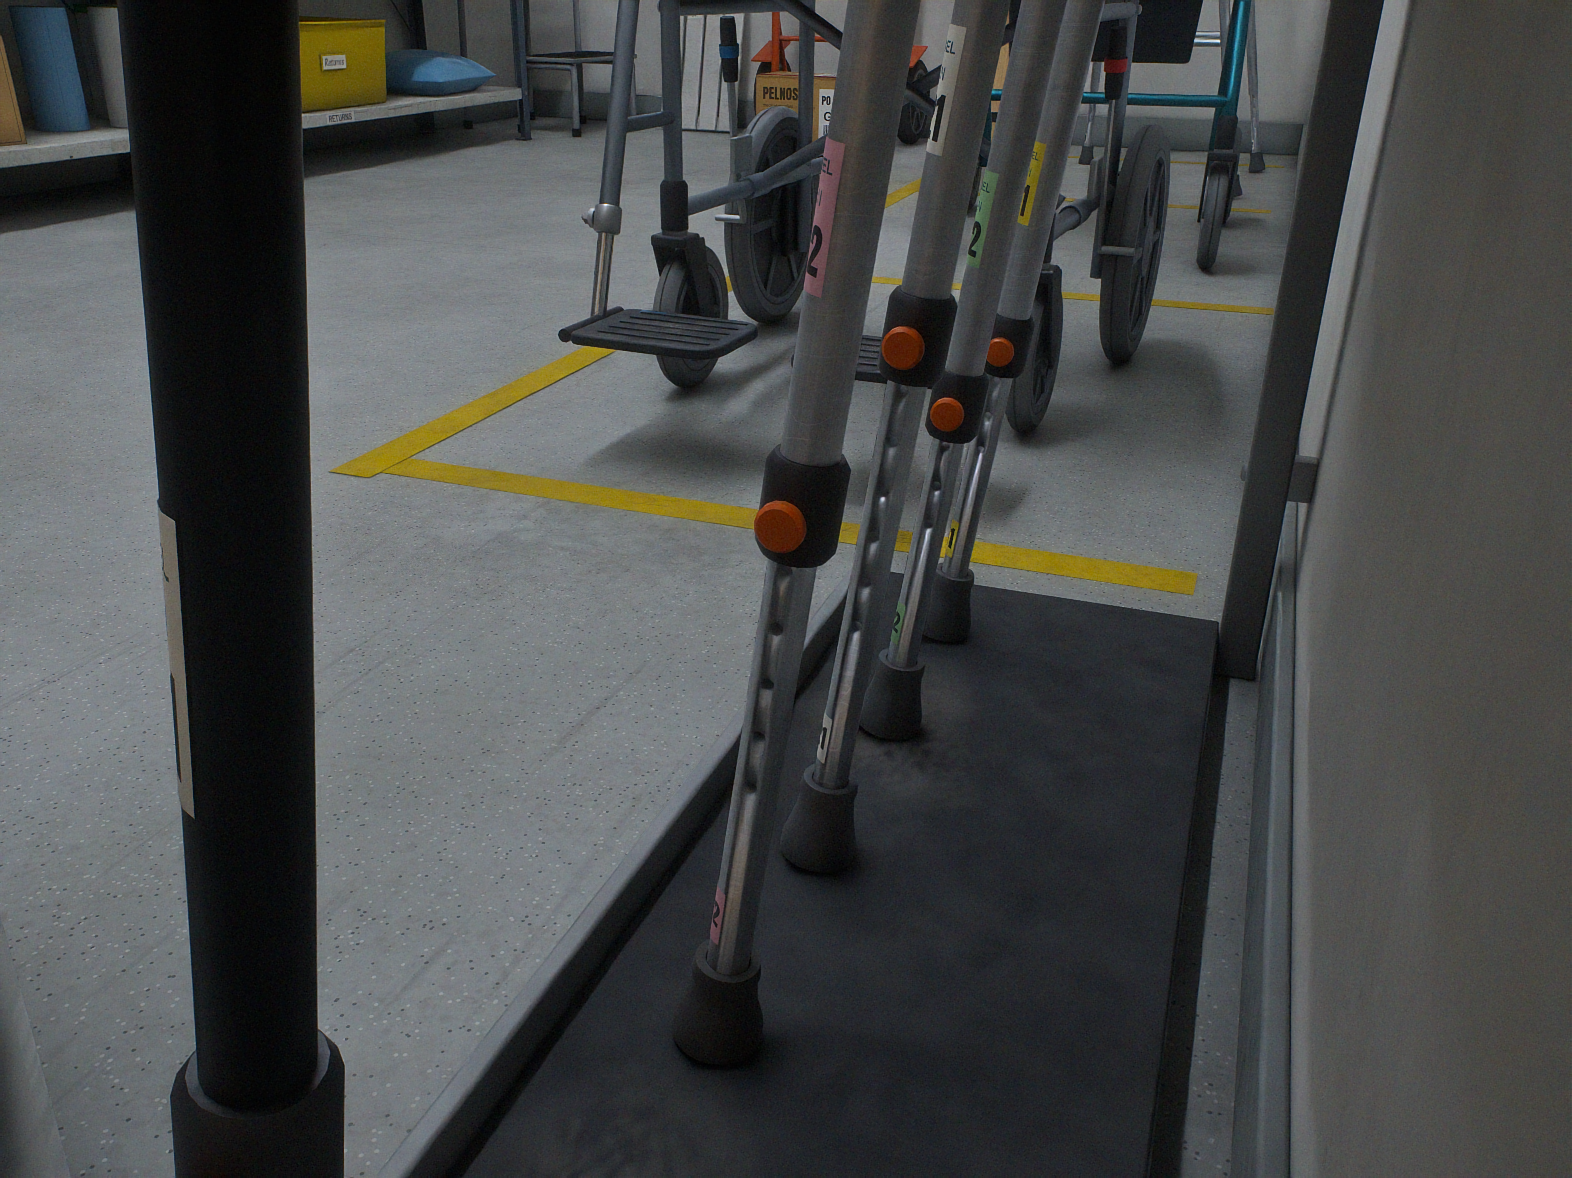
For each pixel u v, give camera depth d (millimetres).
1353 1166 363
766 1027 626
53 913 752
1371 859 412
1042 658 971
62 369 1743
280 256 170
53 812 840
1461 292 420
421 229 2733
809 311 458
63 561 1189
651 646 1058
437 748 914
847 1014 635
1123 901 716
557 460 1459
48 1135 497
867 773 827
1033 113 694
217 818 204
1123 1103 589
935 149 568
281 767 203
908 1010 638
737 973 593
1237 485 1420
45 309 2035
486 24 4598
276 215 167
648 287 2274
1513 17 416
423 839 818
